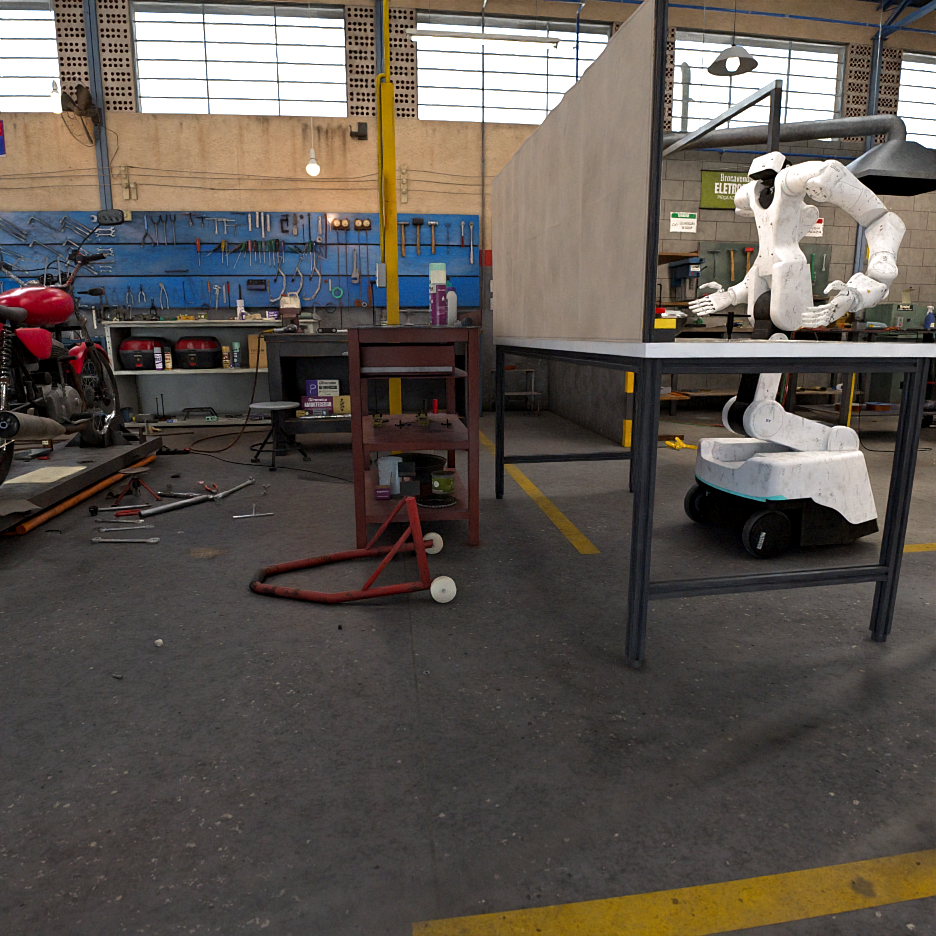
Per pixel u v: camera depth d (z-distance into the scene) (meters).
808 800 1.126
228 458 4.311
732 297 2.663
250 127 5.943
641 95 1.347
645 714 1.398
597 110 1.608
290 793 1.156
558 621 1.858
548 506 3.089
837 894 0.928
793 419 2.411
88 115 5.555
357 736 1.325
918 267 7.139
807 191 2.130
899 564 1.663
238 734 1.329
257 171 6.032
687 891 0.942
